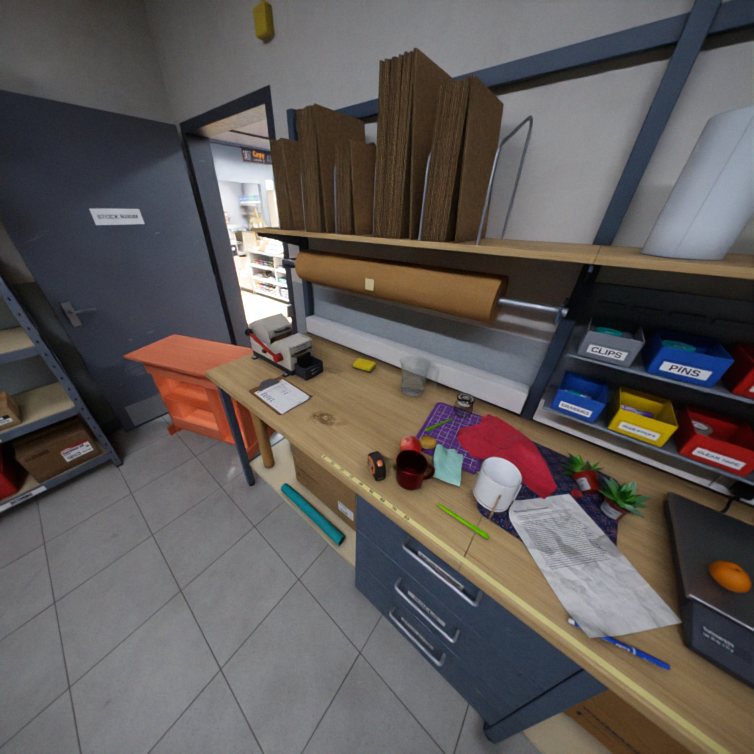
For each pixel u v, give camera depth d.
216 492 1.742
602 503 0.720
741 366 0.590
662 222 0.528
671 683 0.458
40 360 1.770
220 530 1.536
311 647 1.129
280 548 1.458
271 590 1.296
